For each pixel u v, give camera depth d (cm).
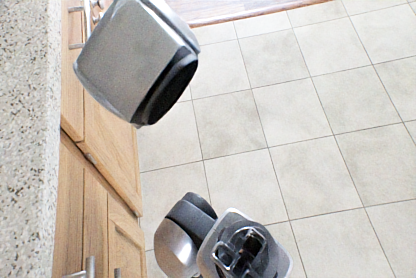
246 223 45.4
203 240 52.6
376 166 134.0
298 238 122.3
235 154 138.0
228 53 162.7
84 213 57.5
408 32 163.6
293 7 174.3
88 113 69.1
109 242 70.1
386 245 120.9
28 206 36.6
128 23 19.7
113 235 73.9
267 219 125.6
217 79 155.9
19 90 43.5
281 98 149.9
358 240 121.7
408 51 158.7
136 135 130.5
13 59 45.8
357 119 143.7
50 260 36.9
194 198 58.6
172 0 180.1
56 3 53.1
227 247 42.2
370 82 152.0
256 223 45.3
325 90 151.0
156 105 20.9
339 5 173.7
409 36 162.5
